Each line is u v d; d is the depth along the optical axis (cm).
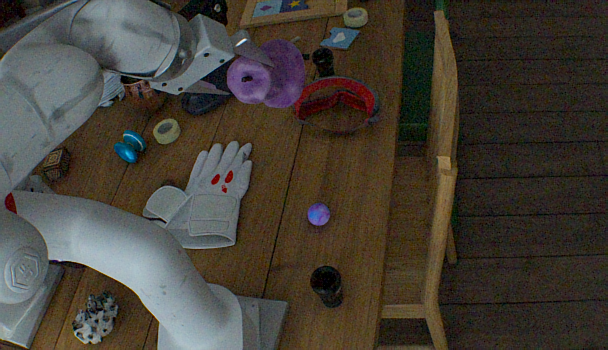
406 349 130.8
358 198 94.5
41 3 247.3
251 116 114.3
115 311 87.9
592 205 165.7
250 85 72.1
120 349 85.1
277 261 90.0
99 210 64.0
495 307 153.0
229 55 61.0
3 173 39.7
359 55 119.4
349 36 123.6
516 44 224.0
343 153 101.9
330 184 97.9
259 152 107.0
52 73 43.1
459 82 216.4
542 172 179.1
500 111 201.4
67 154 118.8
